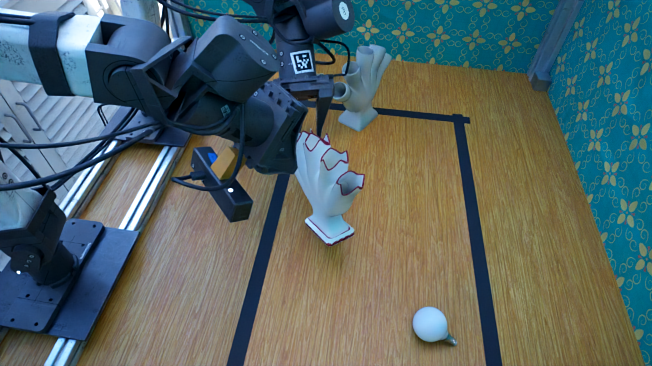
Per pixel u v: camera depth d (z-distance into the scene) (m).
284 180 0.843
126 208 0.788
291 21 0.581
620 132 0.739
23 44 0.336
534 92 1.063
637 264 0.655
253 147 0.493
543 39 1.029
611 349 0.624
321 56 1.153
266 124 0.470
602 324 0.651
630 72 0.727
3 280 0.642
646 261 0.636
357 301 0.672
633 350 0.623
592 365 0.608
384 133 0.944
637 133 0.692
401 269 0.712
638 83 0.702
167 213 0.782
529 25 1.018
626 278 0.678
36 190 0.560
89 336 0.620
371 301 0.672
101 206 0.790
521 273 0.711
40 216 0.532
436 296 0.680
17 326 0.584
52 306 0.606
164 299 0.667
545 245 0.750
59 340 0.588
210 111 0.411
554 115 1.001
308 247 0.738
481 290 0.688
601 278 0.706
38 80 0.363
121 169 0.855
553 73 1.039
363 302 0.671
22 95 1.399
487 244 0.749
